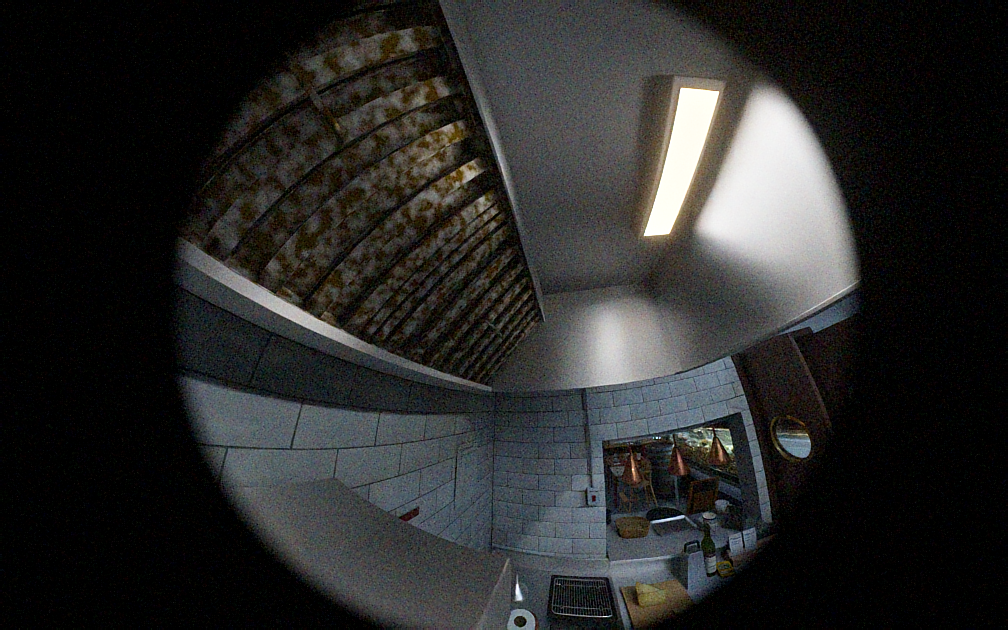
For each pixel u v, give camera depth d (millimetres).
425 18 79
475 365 549
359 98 108
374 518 146
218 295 79
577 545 570
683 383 866
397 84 123
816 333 514
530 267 468
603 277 703
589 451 837
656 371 530
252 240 97
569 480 791
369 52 73
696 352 425
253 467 99
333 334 175
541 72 192
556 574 471
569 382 606
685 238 420
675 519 589
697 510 629
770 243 172
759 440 501
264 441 128
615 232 507
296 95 58
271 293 117
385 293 239
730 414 661
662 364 534
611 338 643
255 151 65
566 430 951
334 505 139
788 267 146
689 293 445
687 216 387
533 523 693
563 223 495
